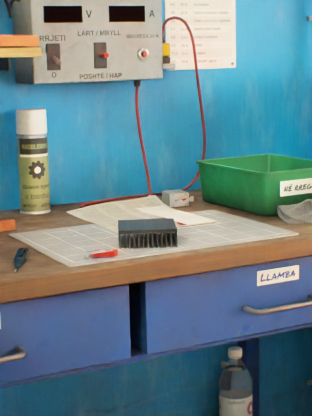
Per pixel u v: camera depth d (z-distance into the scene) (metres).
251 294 1.638
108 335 1.515
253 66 2.262
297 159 2.053
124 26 1.967
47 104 2.026
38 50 1.717
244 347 2.296
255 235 1.671
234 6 2.210
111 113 2.101
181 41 2.156
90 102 2.073
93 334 1.502
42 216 1.922
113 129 2.108
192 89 2.191
